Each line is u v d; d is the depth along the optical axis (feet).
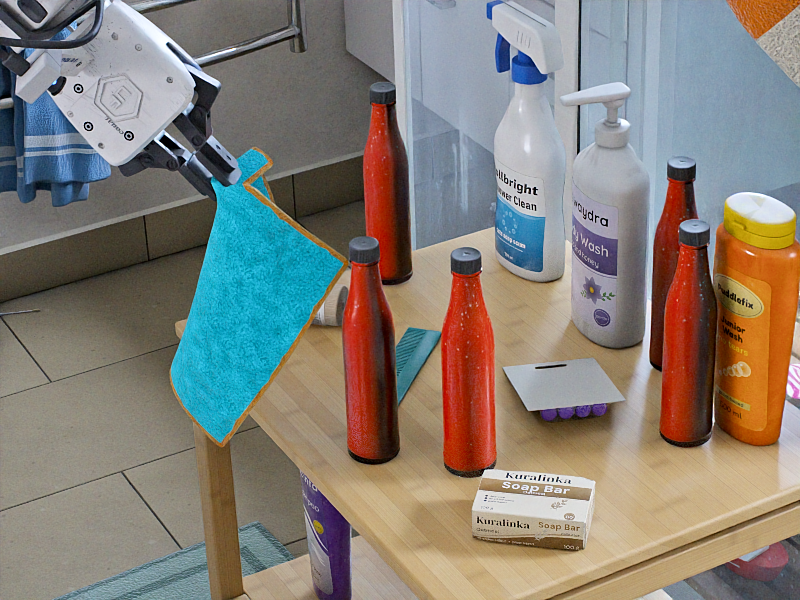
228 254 5.311
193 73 5.225
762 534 5.523
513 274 6.512
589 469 5.555
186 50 11.665
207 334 5.411
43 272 11.794
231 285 5.337
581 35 6.850
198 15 11.605
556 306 6.326
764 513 5.428
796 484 5.461
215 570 6.728
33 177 10.924
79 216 11.789
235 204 5.283
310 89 12.202
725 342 5.528
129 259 12.048
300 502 9.934
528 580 5.141
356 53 12.024
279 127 12.210
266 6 11.802
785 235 5.285
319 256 5.366
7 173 11.162
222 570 6.724
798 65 4.889
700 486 5.468
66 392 10.883
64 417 10.671
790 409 5.778
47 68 4.892
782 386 5.516
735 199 5.394
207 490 6.564
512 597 5.087
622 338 6.064
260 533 9.679
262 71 11.980
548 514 5.211
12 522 9.872
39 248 11.711
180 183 12.034
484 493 5.301
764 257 5.297
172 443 10.423
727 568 8.460
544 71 6.083
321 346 6.167
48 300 11.757
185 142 11.928
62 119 10.857
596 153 5.872
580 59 6.884
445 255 6.637
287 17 11.904
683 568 5.419
